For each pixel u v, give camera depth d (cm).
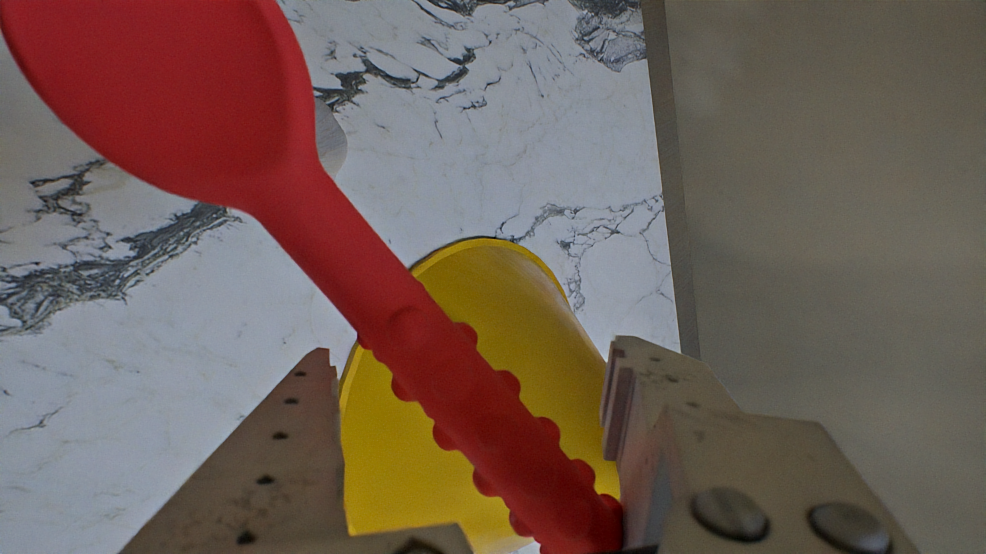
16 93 19.9
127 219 22.6
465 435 8.4
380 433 29.8
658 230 52.1
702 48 61.7
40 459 21.3
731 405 9.7
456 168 34.3
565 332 33.4
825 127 57.7
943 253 56.0
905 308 59.9
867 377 65.1
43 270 20.9
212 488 6.7
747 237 66.9
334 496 6.7
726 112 62.8
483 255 35.2
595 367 32.4
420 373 8.3
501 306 32.7
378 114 30.2
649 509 7.2
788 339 68.9
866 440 68.1
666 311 54.7
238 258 25.8
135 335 23.2
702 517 5.2
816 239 62.5
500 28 35.8
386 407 29.9
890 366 63.1
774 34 57.2
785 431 6.8
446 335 8.4
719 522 5.1
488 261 35.0
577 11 41.0
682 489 5.8
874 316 62.0
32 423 21.1
